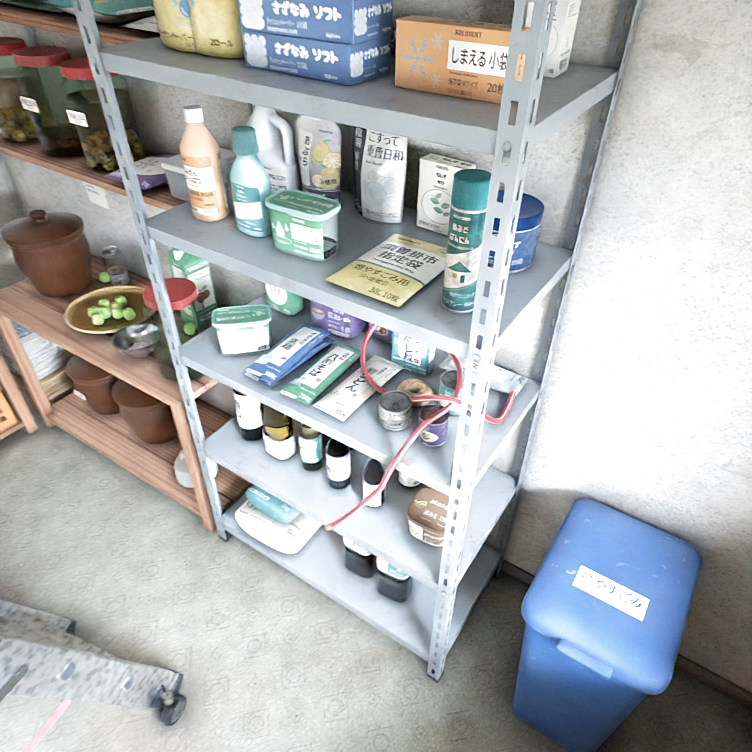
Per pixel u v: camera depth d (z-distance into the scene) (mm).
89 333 1981
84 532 2108
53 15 1526
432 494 1548
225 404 2471
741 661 1602
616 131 1091
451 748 1581
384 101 874
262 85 944
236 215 1295
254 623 1844
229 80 976
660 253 1159
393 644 1793
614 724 1374
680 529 1483
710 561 1484
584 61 1062
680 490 1422
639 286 1216
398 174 1280
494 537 1919
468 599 1799
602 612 1290
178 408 1714
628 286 1229
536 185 1225
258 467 1730
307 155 1359
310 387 1425
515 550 1893
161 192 1636
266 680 1712
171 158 1570
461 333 1007
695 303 1172
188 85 1034
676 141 1047
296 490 1663
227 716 1640
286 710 1651
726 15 926
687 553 1412
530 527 1794
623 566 1378
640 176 1107
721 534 1424
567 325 1356
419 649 1680
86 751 1580
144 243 1370
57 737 1606
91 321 2029
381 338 1608
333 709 1653
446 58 871
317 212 1145
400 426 1331
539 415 1543
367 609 1772
